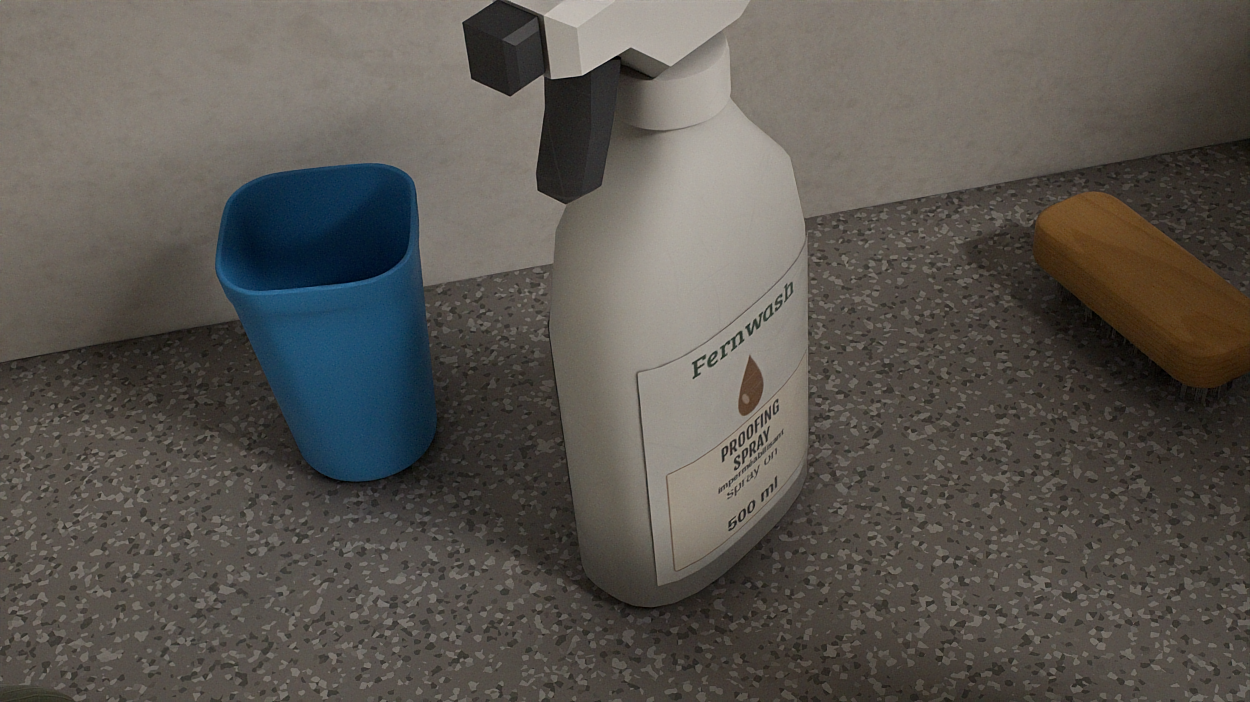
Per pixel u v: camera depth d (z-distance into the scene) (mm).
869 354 648
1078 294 635
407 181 582
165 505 620
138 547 606
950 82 680
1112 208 645
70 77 609
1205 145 725
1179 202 698
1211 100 710
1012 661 542
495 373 656
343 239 608
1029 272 674
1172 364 600
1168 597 555
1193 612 550
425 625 571
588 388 502
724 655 552
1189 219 690
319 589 586
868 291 674
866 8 650
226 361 673
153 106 623
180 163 640
